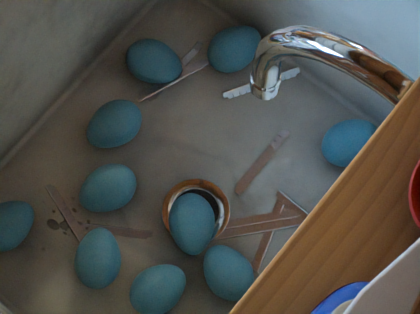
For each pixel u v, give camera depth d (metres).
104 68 1.406
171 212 1.281
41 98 1.346
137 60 1.352
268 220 1.325
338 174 1.349
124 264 1.307
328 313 0.448
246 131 1.372
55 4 1.226
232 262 1.246
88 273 1.248
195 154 1.360
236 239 1.318
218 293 1.251
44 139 1.369
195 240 1.266
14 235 1.271
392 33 1.186
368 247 0.551
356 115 1.379
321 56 0.691
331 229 0.555
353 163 0.569
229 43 1.353
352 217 0.557
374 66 0.669
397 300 0.374
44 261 1.309
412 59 1.198
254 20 1.393
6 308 1.236
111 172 1.288
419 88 0.585
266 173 1.350
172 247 1.315
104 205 1.290
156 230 1.323
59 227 1.325
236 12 1.411
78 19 1.298
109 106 1.323
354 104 1.379
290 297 0.542
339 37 0.688
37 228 1.325
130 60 1.359
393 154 0.570
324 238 0.553
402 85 0.664
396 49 1.206
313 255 0.550
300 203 1.335
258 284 0.544
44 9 1.211
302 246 0.552
